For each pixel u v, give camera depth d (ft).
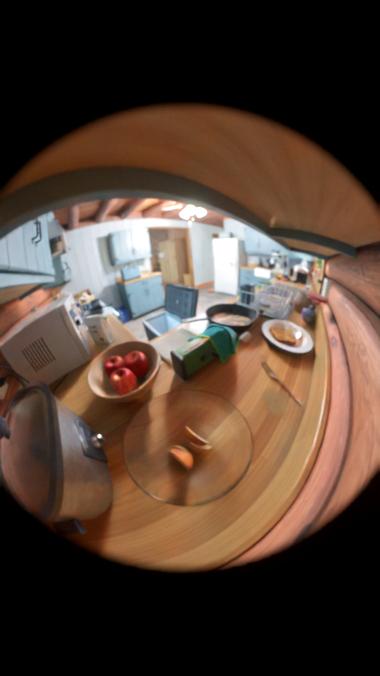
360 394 0.214
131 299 8.611
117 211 6.086
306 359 1.228
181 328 2.041
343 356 0.609
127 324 9.286
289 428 0.691
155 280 9.271
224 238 9.701
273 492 0.271
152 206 6.479
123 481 0.503
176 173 0.224
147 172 0.186
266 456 0.576
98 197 0.180
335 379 0.575
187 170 0.208
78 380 1.337
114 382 0.978
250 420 0.855
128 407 1.064
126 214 6.131
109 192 0.178
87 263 6.931
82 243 5.976
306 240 0.677
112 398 0.846
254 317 1.950
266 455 0.582
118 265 8.610
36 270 0.769
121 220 6.946
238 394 1.080
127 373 1.054
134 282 8.316
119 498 0.372
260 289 3.712
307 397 0.849
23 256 0.432
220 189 0.345
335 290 1.047
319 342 1.201
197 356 1.244
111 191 0.177
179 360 1.137
